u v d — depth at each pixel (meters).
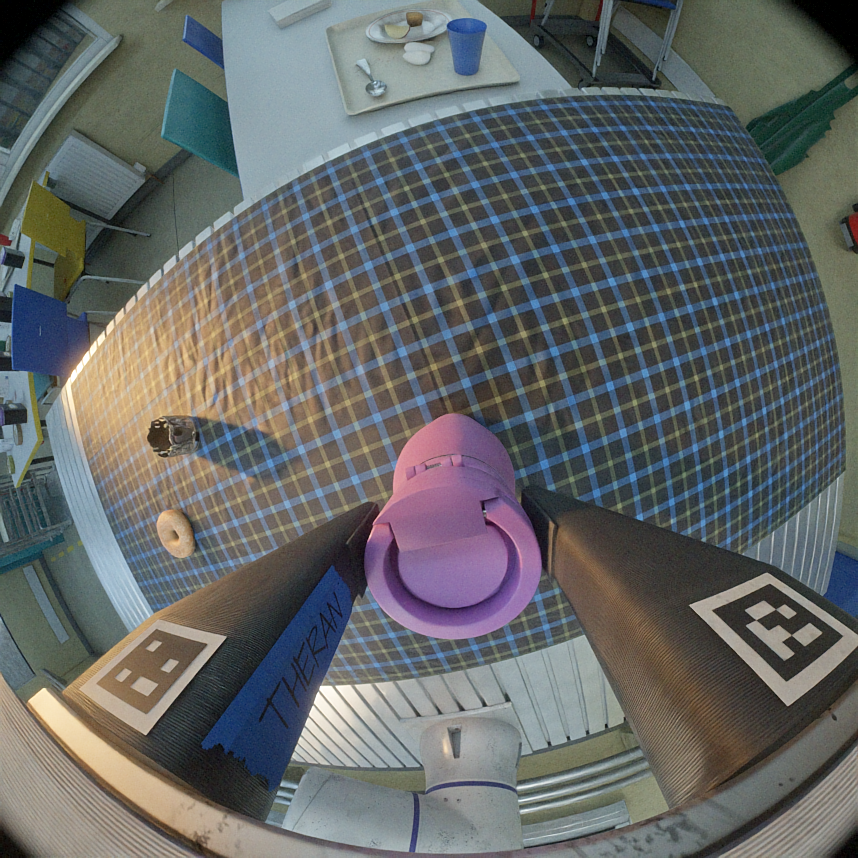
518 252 0.288
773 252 0.234
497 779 0.281
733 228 0.241
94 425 0.386
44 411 1.449
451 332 0.309
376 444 0.335
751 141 0.192
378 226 0.296
